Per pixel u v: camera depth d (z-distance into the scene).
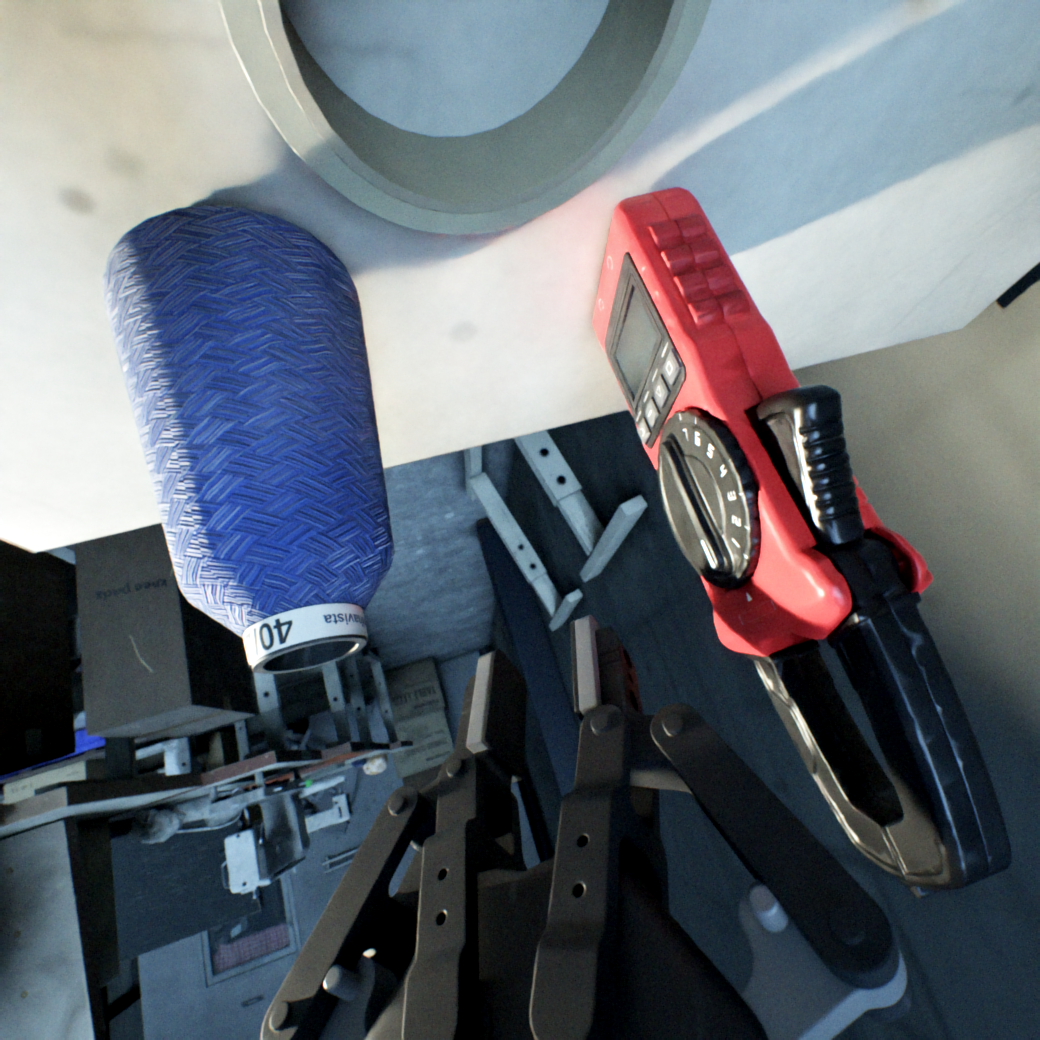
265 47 0.095
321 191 0.144
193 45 0.110
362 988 0.124
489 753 0.155
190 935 2.296
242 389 0.117
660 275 0.160
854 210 0.217
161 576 1.333
